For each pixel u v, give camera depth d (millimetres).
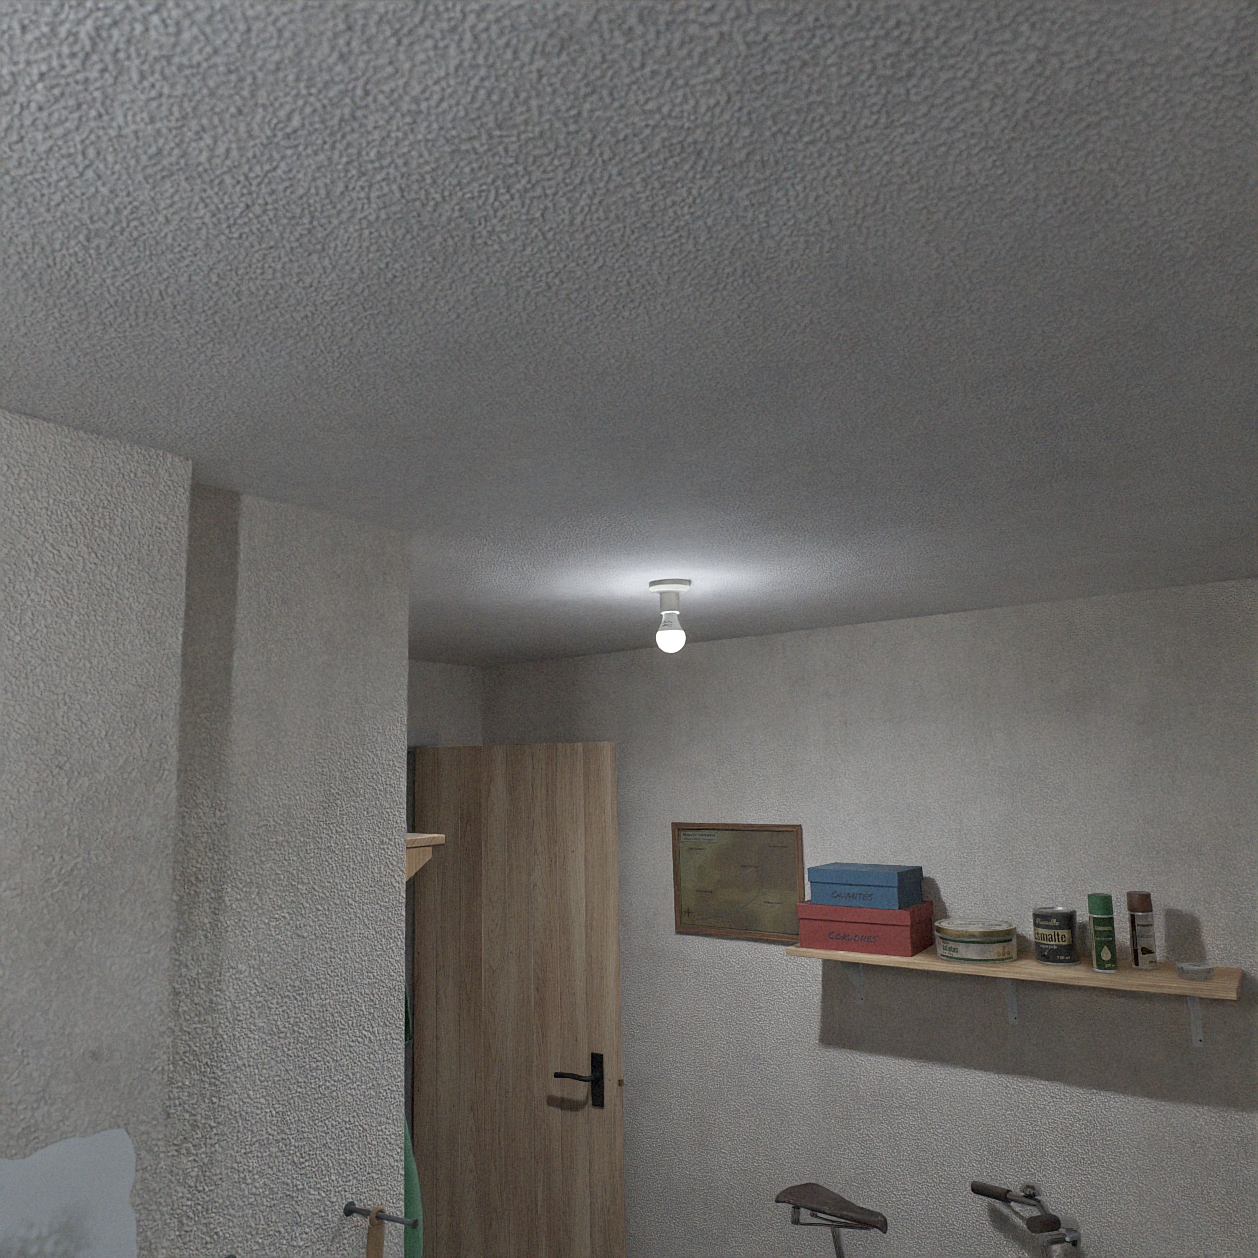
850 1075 2459
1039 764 2261
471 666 3426
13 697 931
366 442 1083
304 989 1261
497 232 664
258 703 1253
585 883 2762
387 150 571
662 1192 2764
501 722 3378
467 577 1853
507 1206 2763
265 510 1293
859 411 1020
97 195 604
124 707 1021
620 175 602
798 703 2672
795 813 2640
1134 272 732
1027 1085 2194
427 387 932
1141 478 1283
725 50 496
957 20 476
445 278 725
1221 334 842
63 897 948
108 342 813
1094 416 1045
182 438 1053
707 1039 2730
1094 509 1441
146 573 1057
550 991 2778
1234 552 1768
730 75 514
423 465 1170
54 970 933
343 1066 1297
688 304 775
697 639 2832
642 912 2918
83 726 983
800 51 497
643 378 923
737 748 2777
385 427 1037
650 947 2886
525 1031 2805
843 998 2495
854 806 2536
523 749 2933
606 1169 2615
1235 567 1912
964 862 2343
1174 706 2097
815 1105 2508
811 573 1887
